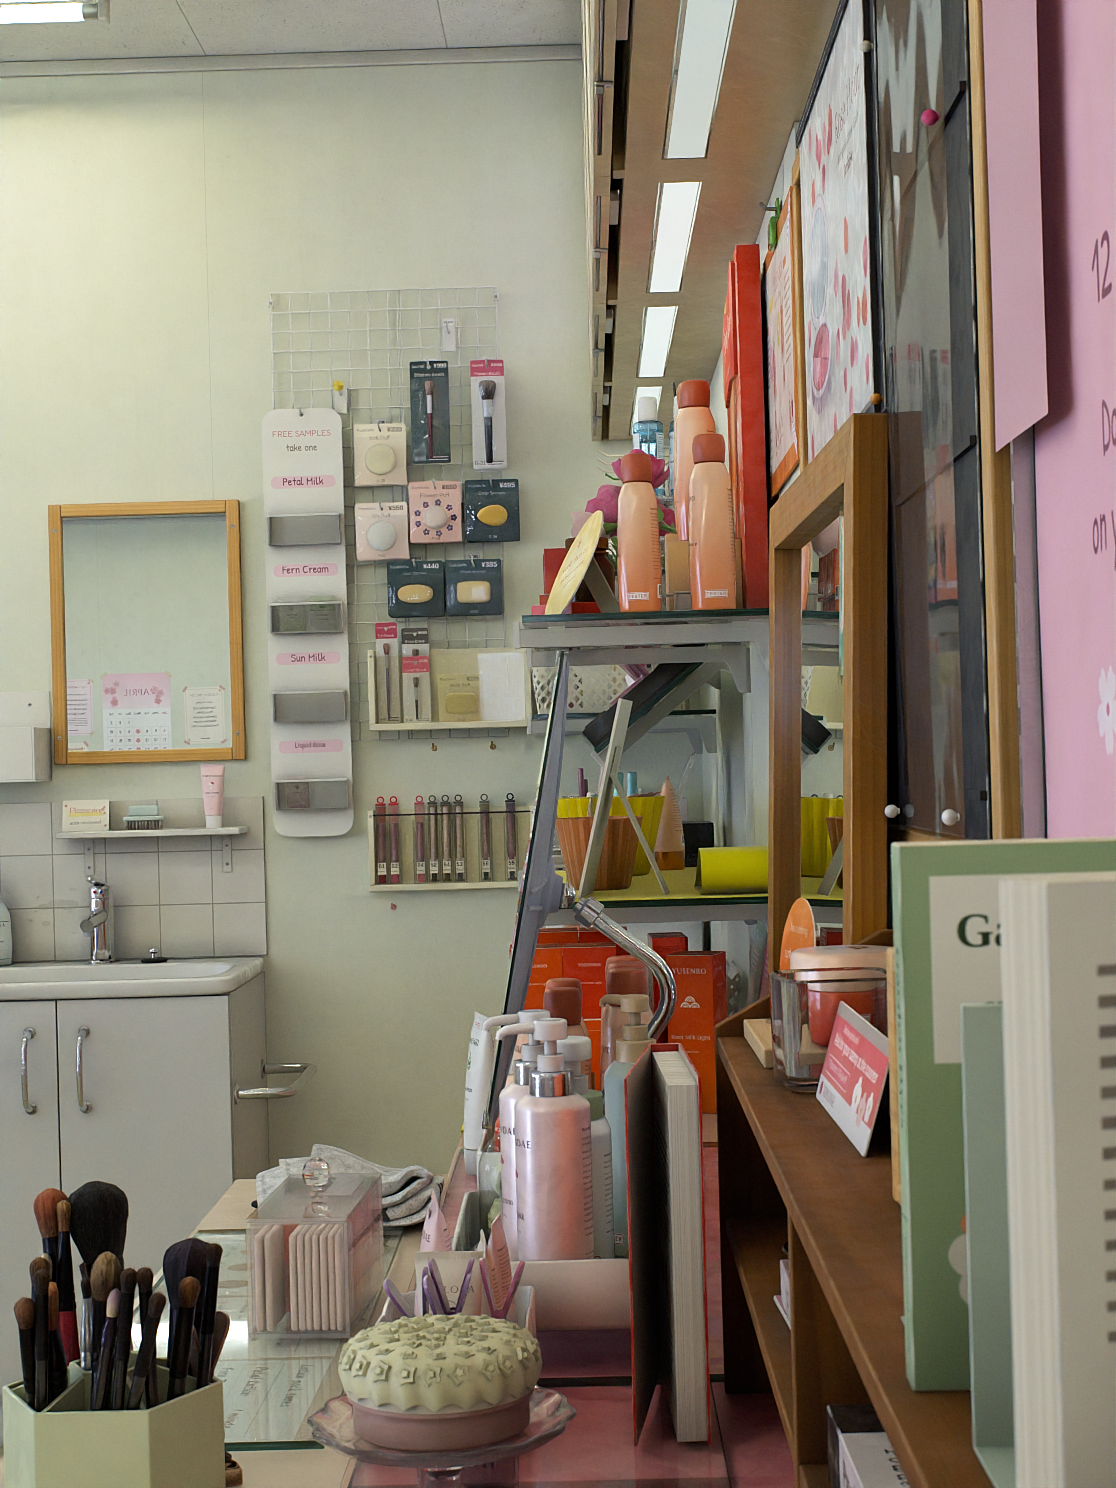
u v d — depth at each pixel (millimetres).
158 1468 1128
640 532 2278
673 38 1823
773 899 1917
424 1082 4094
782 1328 1079
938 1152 588
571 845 2431
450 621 4101
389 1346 1051
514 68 4109
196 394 4110
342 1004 4097
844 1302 686
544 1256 1403
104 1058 3692
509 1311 1321
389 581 4048
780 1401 959
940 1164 588
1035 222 989
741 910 2338
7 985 3685
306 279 4110
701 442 2283
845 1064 1036
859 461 1420
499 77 4109
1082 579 970
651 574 2278
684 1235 1233
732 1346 1345
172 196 4114
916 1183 588
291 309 4110
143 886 4098
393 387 4091
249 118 4114
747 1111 1089
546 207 4106
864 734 1418
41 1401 1133
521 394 4103
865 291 1517
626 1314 1395
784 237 2137
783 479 2217
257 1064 3981
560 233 4105
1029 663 1066
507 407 4103
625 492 2286
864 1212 820
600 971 2344
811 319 1873
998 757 1103
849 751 1426
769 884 1945
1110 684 921
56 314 4115
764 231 2429
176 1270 1183
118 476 4111
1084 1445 404
